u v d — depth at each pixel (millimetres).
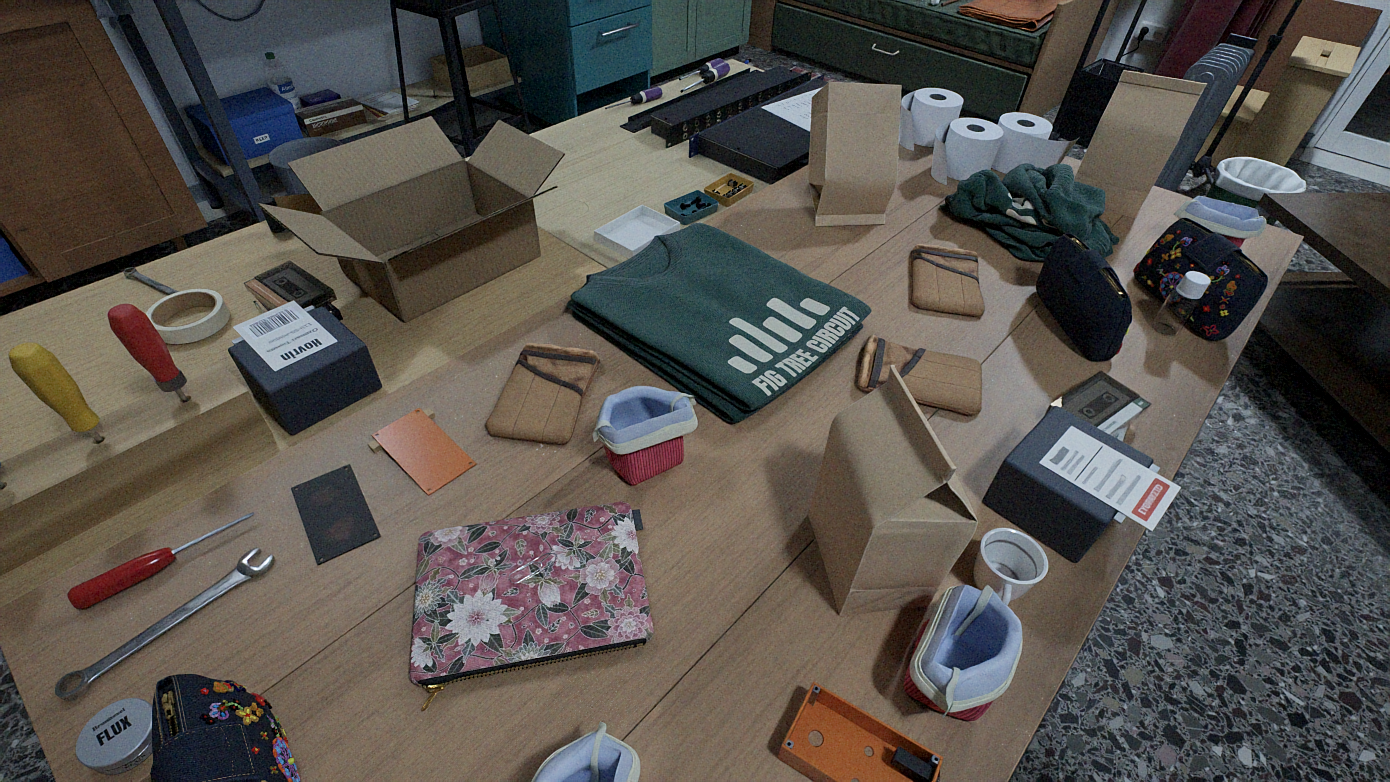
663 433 732
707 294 969
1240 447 1908
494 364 899
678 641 641
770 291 972
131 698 568
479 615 636
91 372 893
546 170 1050
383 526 719
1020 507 729
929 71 3425
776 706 603
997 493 742
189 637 629
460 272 1008
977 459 811
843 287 1045
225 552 692
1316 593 1591
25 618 636
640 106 1588
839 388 889
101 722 554
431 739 574
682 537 722
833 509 646
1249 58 2403
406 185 1065
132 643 616
